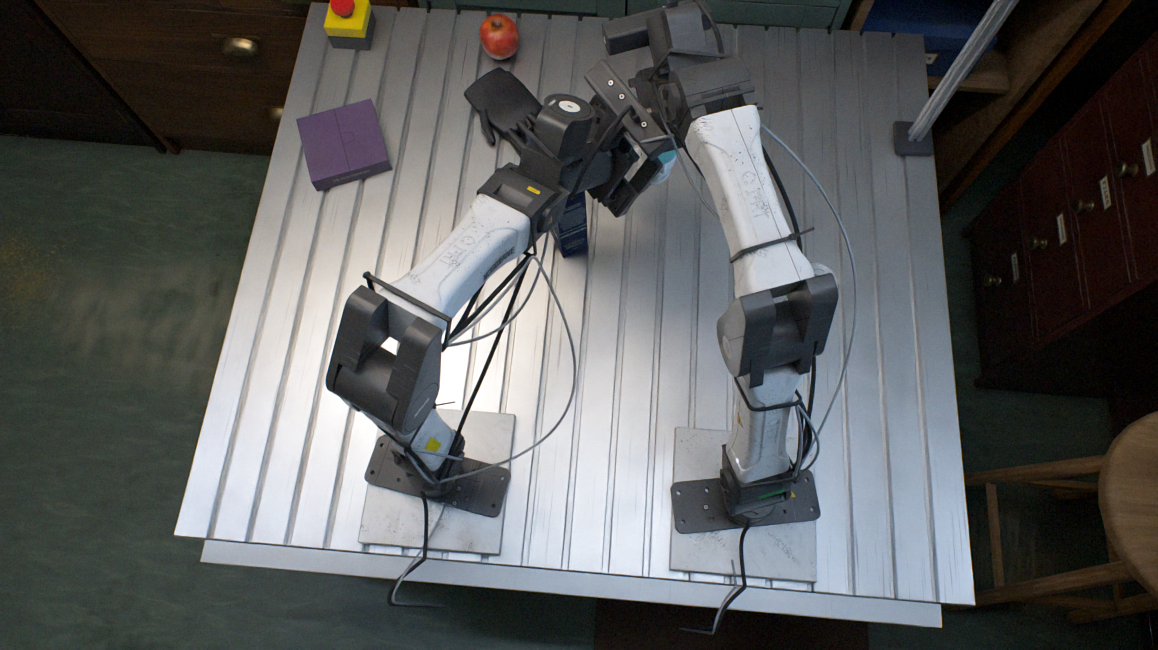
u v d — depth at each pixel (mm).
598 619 1711
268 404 1154
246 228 2080
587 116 836
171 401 1913
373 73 1363
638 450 1118
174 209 2105
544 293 1208
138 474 1851
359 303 694
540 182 862
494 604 1731
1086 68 2164
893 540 1069
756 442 870
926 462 1112
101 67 1821
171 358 1953
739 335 724
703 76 742
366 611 1731
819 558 1060
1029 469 1452
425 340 680
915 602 1041
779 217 716
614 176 944
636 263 1223
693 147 759
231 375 1171
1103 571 1235
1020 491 1795
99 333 1981
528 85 1347
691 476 1088
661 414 1136
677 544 1056
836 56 1356
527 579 1061
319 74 1367
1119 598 1505
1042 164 1662
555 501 1095
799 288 719
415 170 1291
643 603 1720
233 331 1196
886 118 1309
